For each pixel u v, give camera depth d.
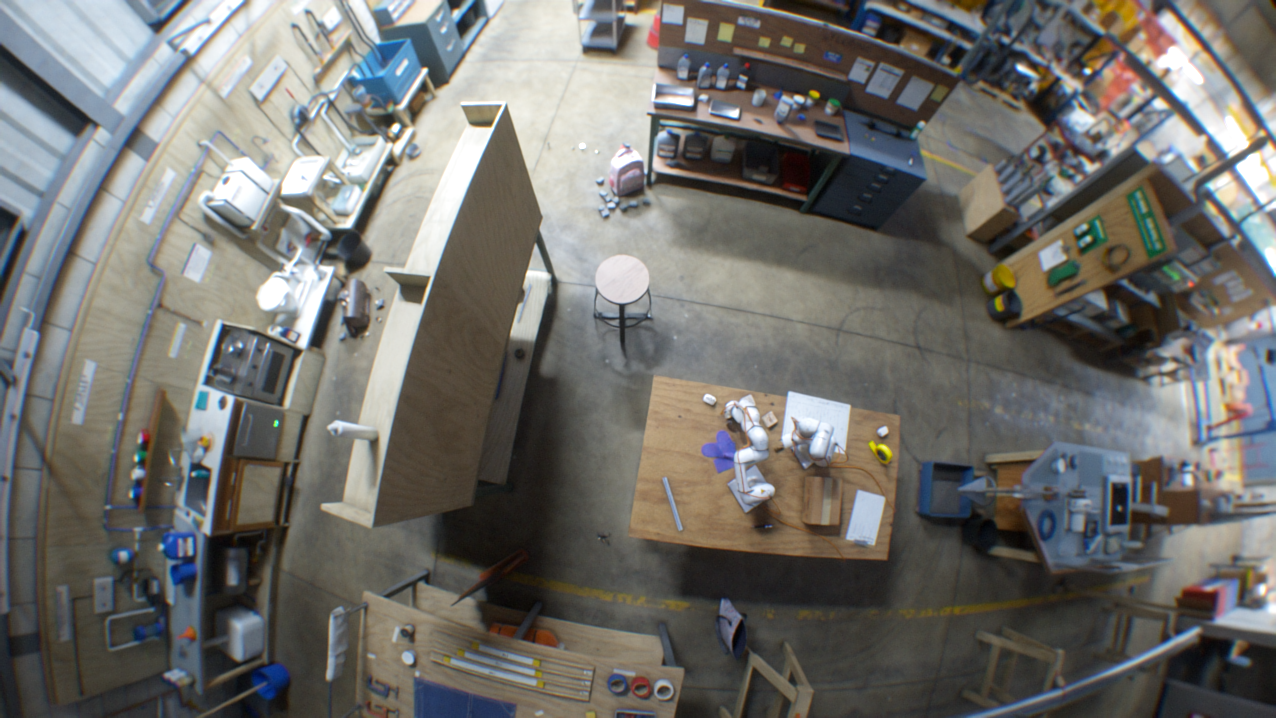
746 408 1.885
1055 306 2.455
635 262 2.534
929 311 3.167
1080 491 1.867
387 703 1.748
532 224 2.240
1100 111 4.190
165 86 1.312
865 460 2.092
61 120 0.775
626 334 3.126
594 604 2.643
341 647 1.603
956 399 2.963
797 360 3.064
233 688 2.210
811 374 3.035
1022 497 1.900
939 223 3.414
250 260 2.491
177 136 1.522
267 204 2.303
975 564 2.596
